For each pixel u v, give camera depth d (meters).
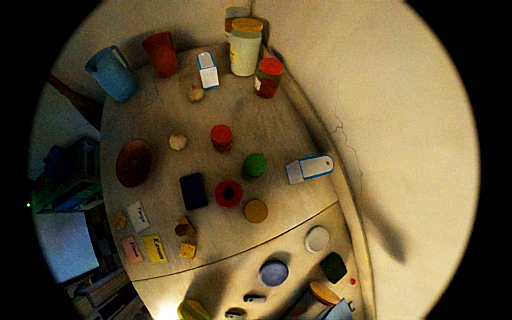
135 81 0.352
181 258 0.283
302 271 0.315
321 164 0.287
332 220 0.358
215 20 0.360
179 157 0.339
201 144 0.355
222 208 0.328
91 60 0.176
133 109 0.348
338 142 0.329
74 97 0.241
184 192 0.311
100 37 0.176
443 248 0.085
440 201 0.102
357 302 0.300
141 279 0.245
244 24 0.246
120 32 0.214
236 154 0.362
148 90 0.370
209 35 0.422
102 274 0.732
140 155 0.318
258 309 0.273
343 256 0.338
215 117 0.377
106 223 0.895
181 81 0.393
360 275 0.318
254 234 0.324
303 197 0.361
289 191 0.360
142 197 0.301
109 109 0.333
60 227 0.463
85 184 0.637
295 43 0.293
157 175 0.320
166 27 0.302
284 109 0.416
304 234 0.339
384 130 0.191
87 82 0.275
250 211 0.272
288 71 0.390
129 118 0.339
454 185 0.076
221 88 0.404
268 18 0.314
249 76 0.431
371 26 0.109
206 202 0.312
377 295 0.251
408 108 0.129
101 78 0.217
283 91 0.434
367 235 0.300
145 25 0.249
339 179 0.347
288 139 0.393
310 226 0.346
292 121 0.410
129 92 0.336
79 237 0.640
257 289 0.289
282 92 0.433
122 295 0.336
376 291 0.258
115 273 0.399
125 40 0.253
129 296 0.370
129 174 0.294
